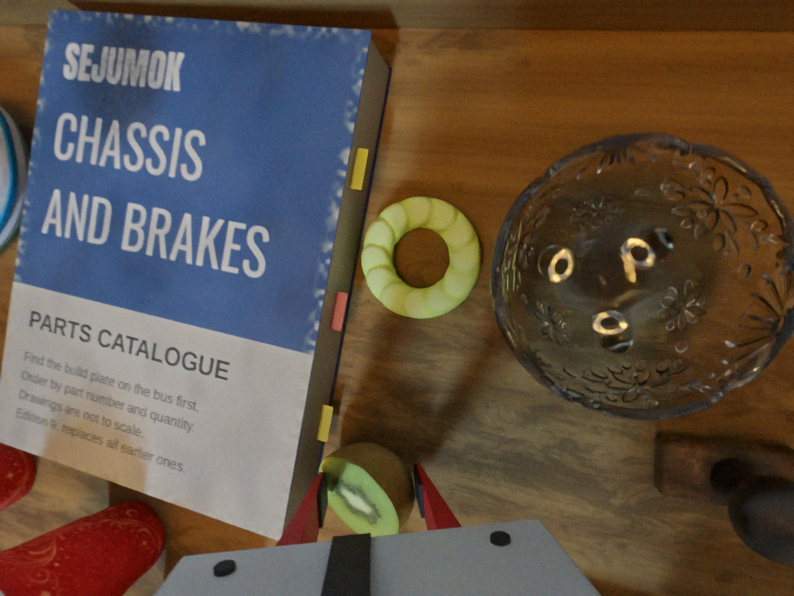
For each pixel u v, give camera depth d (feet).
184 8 0.956
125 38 0.913
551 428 0.867
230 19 0.976
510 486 0.886
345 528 0.968
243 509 0.868
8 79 1.163
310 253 0.827
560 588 0.381
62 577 0.825
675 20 0.777
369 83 0.838
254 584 0.417
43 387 0.977
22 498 1.174
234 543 1.031
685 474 0.755
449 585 0.396
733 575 0.799
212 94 0.869
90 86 0.935
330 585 0.387
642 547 0.833
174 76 0.888
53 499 1.151
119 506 1.044
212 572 0.442
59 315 0.963
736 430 0.795
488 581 0.398
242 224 0.859
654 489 0.827
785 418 0.777
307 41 0.822
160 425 0.909
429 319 0.918
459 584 0.396
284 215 0.838
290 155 0.833
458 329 0.905
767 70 0.776
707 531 0.808
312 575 0.425
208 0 0.913
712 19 0.761
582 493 0.855
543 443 0.870
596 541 0.851
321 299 0.824
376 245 0.881
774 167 0.775
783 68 0.770
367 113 0.857
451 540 0.470
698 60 0.800
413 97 0.919
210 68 0.869
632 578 0.838
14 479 1.104
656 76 0.815
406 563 0.434
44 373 0.975
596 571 0.852
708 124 0.797
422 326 0.922
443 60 0.903
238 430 0.868
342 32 0.806
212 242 0.874
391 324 0.937
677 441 0.765
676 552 0.820
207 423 0.883
